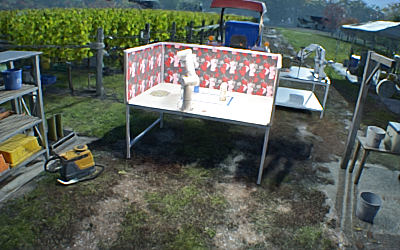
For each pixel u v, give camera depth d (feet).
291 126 19.317
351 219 10.430
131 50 12.194
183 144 15.624
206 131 17.464
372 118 22.675
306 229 9.791
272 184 12.465
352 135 13.471
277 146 16.166
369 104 26.714
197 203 10.949
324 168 14.117
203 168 13.409
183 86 11.762
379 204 10.295
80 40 20.951
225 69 15.275
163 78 16.353
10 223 8.780
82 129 16.371
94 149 14.326
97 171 12.374
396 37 32.699
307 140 17.308
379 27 38.404
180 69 15.909
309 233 9.677
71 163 11.281
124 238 8.863
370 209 10.010
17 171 11.765
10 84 10.534
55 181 11.380
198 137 16.553
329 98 27.416
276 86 10.739
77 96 22.136
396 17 104.200
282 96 23.545
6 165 10.381
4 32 32.596
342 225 10.096
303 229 9.842
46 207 9.831
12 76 10.439
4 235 8.183
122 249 8.458
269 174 13.256
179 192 11.501
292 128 19.008
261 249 8.896
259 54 14.541
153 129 17.214
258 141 16.705
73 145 14.528
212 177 12.761
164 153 14.495
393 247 8.929
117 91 24.135
